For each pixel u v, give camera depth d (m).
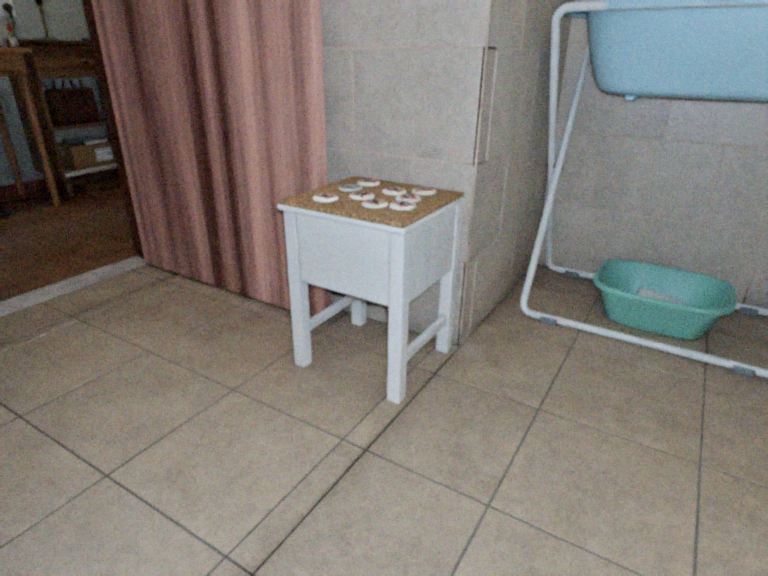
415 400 1.204
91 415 1.143
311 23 1.194
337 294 1.611
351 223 1.051
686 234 1.683
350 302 1.461
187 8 1.378
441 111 1.210
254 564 0.814
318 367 1.327
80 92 2.819
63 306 1.630
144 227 1.866
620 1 1.167
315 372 1.306
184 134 1.568
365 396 1.217
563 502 0.933
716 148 1.556
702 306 1.596
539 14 1.348
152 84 1.562
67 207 2.661
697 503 0.936
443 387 1.253
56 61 2.582
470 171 1.226
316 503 0.928
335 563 0.817
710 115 1.534
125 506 0.915
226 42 1.349
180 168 1.636
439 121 1.221
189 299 1.685
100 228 2.351
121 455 1.031
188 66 1.454
